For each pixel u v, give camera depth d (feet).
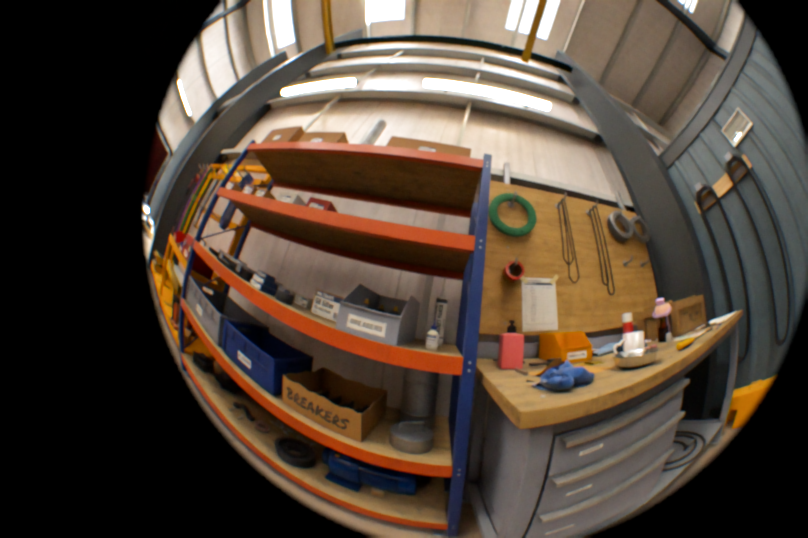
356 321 1.587
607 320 3.217
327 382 1.786
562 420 0.660
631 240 4.412
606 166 7.437
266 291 1.592
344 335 1.467
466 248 2.196
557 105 9.780
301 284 3.267
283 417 0.656
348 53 10.725
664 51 9.134
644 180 5.270
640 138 5.225
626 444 0.550
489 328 2.925
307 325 1.394
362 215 4.464
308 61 7.830
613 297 3.499
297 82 8.468
